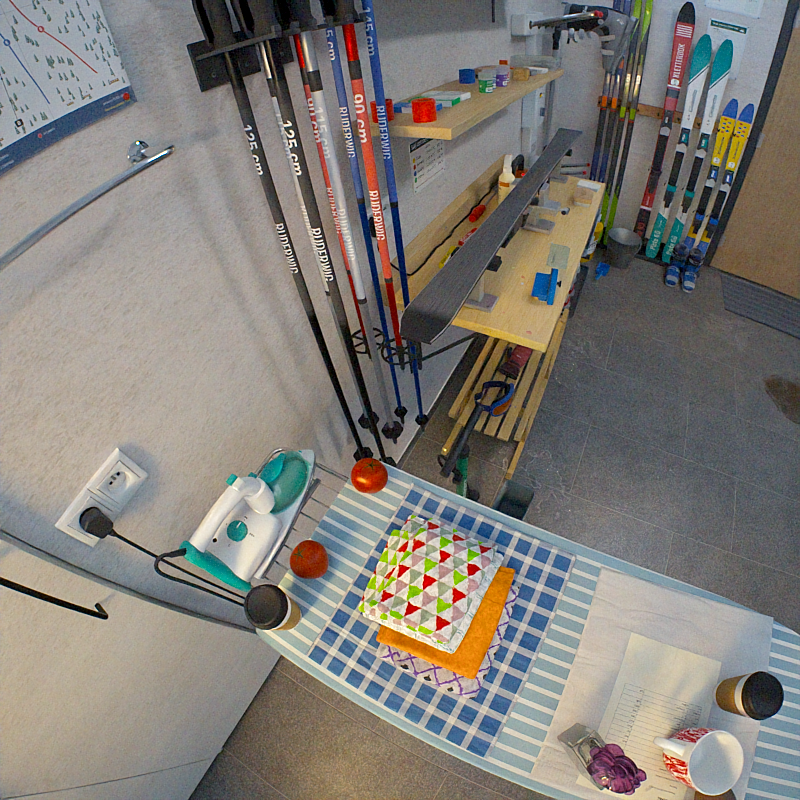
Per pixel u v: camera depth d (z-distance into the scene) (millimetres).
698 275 2313
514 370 1614
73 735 451
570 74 1958
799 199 1695
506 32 1146
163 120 389
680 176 2085
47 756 396
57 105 269
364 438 1272
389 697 477
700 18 1326
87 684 480
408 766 968
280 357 786
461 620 497
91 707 489
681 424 1647
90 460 461
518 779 390
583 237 1154
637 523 1398
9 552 346
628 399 1767
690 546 1302
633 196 2371
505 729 437
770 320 2018
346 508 676
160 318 508
